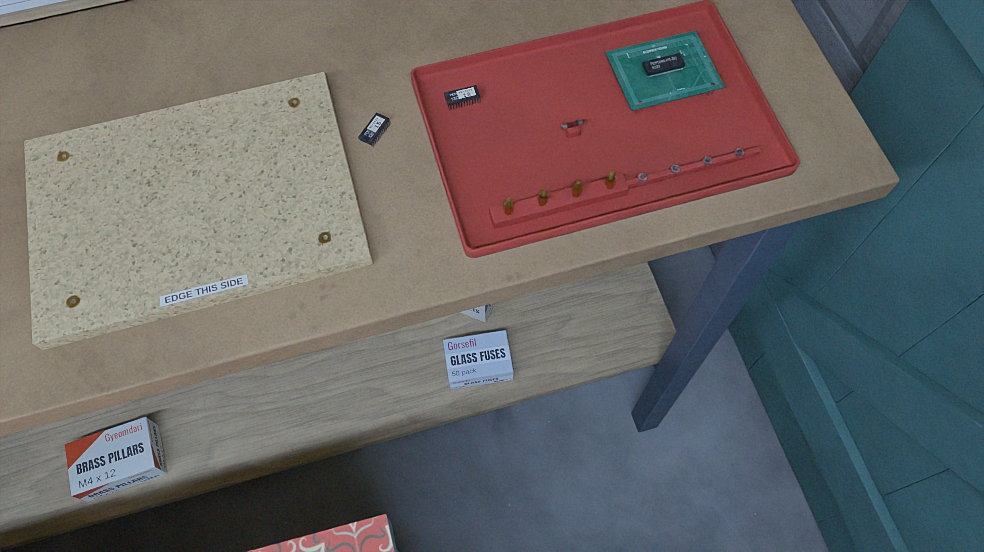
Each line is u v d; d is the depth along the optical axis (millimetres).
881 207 997
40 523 1163
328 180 677
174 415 1232
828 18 1072
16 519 1166
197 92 738
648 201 679
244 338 631
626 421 1514
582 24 769
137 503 1175
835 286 1151
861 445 1195
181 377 626
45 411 610
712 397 1532
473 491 1460
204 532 1433
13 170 702
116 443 1163
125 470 1146
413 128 718
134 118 707
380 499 1455
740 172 690
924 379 990
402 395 1242
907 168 930
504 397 1239
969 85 805
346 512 1446
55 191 675
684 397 1533
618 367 1259
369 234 671
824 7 1076
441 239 668
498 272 654
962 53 803
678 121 714
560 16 774
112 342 631
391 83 740
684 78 719
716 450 1488
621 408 1525
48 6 762
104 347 629
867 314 1089
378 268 657
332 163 684
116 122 705
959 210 865
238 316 639
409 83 740
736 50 734
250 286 634
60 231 658
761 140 705
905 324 1012
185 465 1198
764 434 1500
